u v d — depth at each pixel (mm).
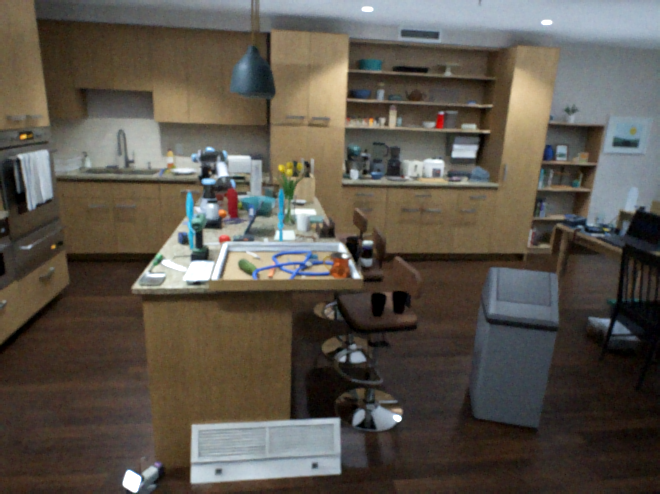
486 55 5356
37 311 3637
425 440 2414
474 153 5549
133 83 4701
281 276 2049
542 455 2342
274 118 4649
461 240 5293
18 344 3177
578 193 5930
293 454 2140
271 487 2074
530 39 5004
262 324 2017
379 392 2777
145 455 2230
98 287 4197
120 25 4540
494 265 5292
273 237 2670
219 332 2002
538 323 2367
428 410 2658
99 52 4583
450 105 5223
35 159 3253
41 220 3496
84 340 3267
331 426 2182
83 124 5022
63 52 4543
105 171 5075
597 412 2706
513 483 2155
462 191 5127
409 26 4806
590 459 2329
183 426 2110
